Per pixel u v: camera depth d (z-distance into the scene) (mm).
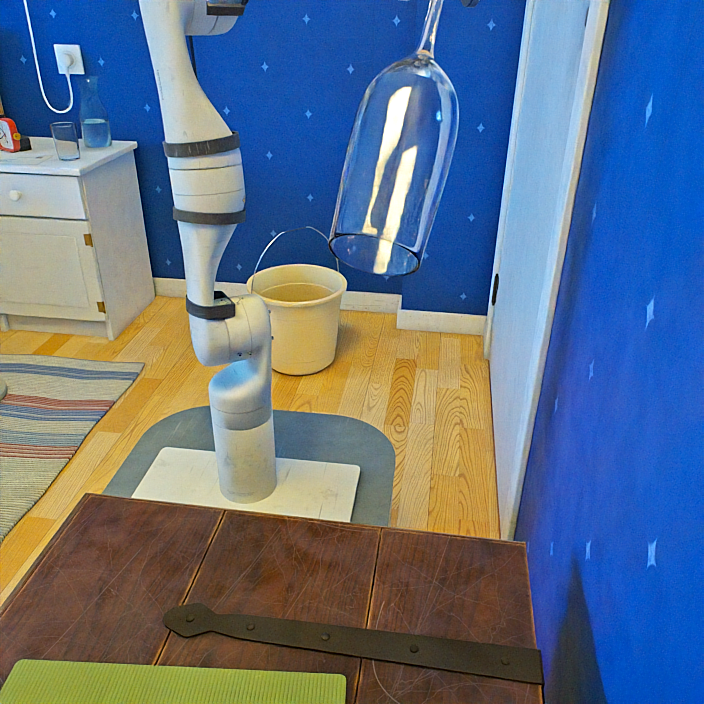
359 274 2300
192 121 777
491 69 1814
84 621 610
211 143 788
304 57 1980
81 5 2000
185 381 1928
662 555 458
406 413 1798
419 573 665
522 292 1360
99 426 1729
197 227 827
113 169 2047
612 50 732
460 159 1943
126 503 748
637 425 536
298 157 2130
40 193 1898
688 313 447
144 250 2306
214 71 2038
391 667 573
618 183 659
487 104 1859
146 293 2349
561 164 1015
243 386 942
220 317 874
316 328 1866
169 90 770
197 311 868
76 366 1975
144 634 599
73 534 706
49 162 1899
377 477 1107
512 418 1354
